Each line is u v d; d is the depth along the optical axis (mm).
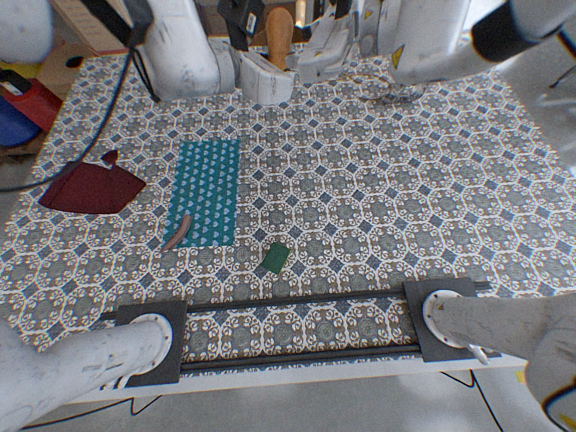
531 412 972
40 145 1473
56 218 623
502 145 682
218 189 645
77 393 290
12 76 1185
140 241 589
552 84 1770
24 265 571
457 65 204
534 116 1643
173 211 620
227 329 499
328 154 687
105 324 510
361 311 506
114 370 341
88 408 1019
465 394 1001
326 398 1008
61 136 746
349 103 773
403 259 551
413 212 601
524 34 165
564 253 546
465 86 789
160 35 207
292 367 467
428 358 445
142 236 594
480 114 735
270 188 644
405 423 967
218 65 309
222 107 782
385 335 486
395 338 483
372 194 626
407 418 973
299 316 505
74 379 276
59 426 997
